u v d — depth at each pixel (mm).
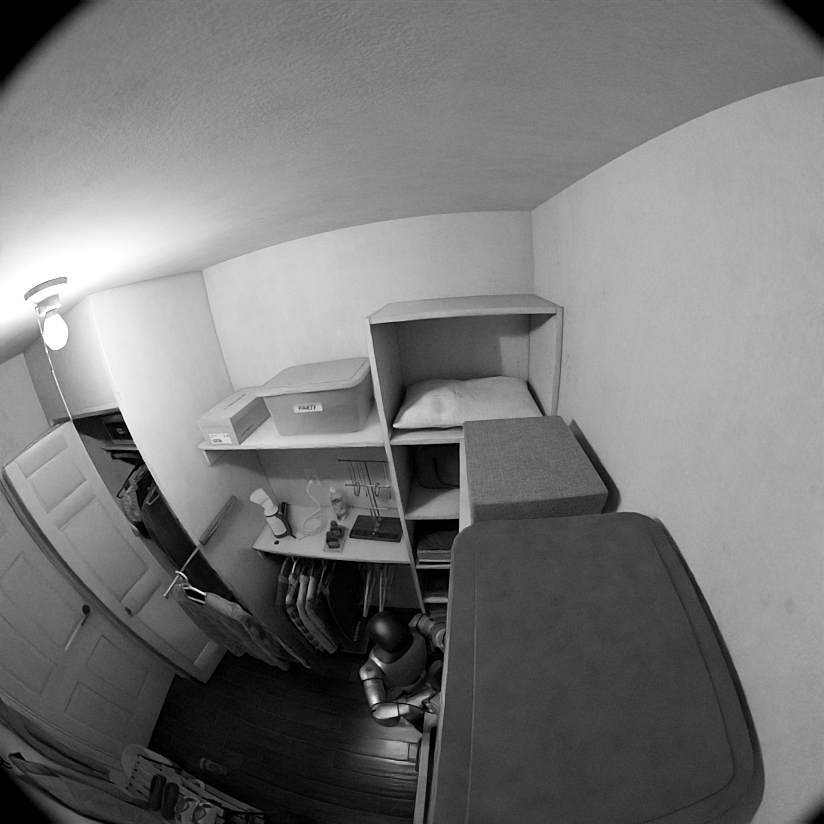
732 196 163
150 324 842
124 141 115
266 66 113
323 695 1542
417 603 2125
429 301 1037
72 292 438
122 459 1389
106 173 141
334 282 1105
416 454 1242
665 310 334
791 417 153
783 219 115
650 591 271
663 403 366
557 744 161
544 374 969
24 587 566
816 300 108
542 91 189
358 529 1480
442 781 147
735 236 180
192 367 1083
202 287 1097
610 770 126
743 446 215
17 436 658
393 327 1127
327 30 92
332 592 1430
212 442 1091
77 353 659
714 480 260
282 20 70
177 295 959
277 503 1692
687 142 187
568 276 695
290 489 1648
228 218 500
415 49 130
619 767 126
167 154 176
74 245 235
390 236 1011
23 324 372
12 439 625
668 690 171
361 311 1156
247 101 151
